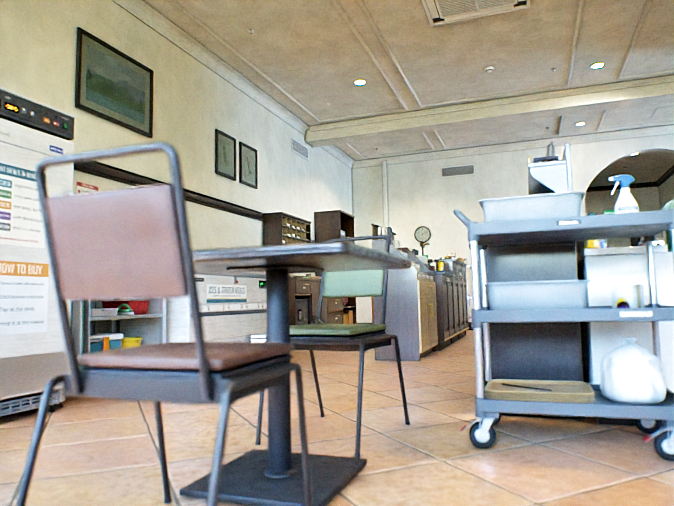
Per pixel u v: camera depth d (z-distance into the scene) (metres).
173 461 1.910
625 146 8.434
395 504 1.463
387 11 4.784
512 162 9.033
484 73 6.165
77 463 1.895
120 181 4.265
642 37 5.338
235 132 6.060
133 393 1.107
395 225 9.677
